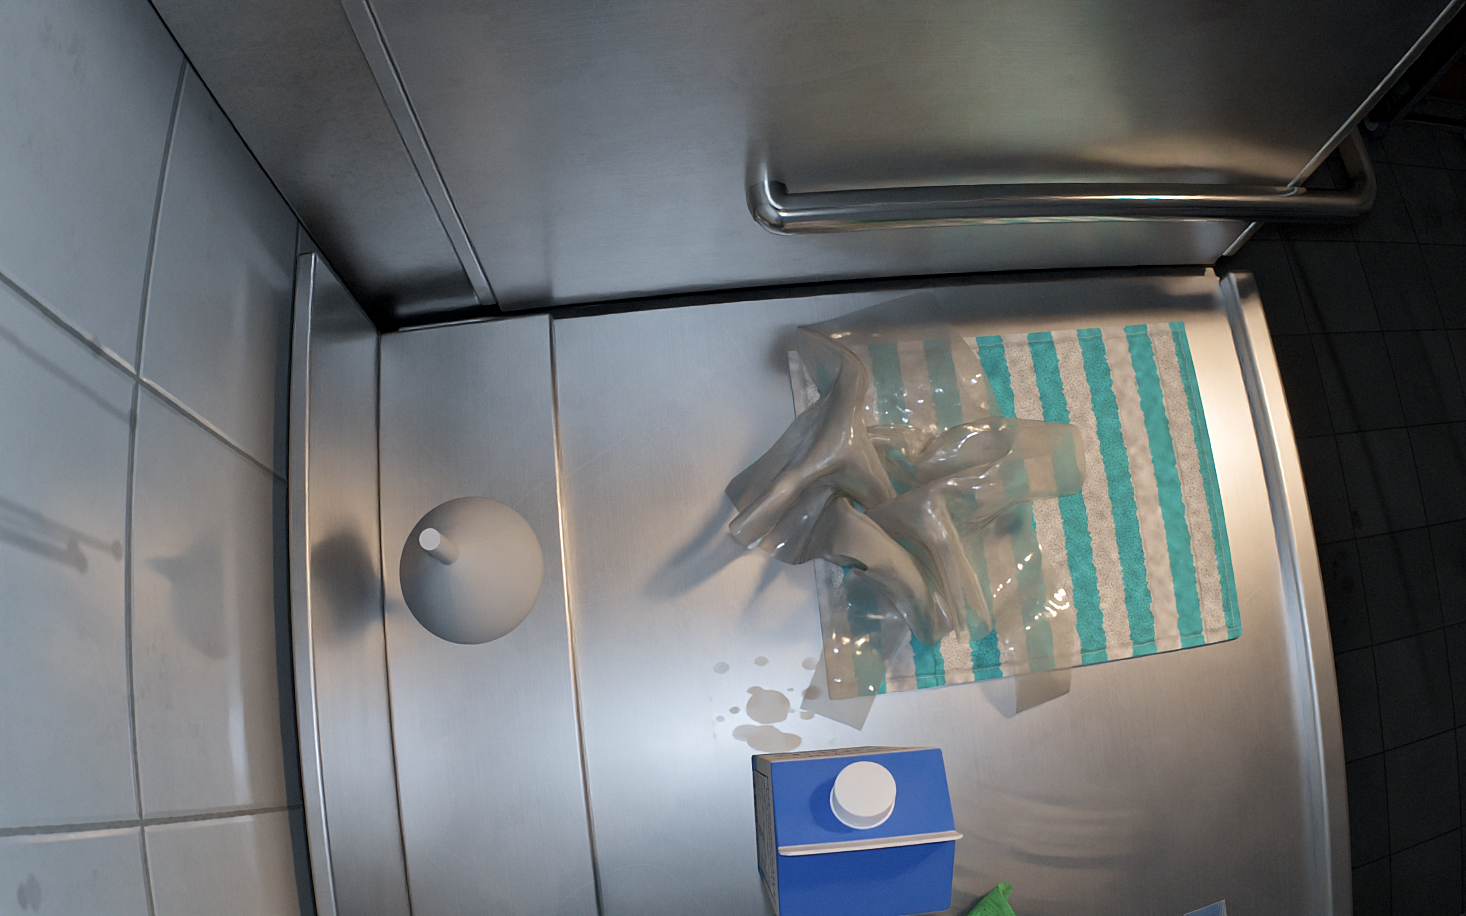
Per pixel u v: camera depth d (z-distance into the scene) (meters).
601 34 0.464
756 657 0.715
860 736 0.703
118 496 0.395
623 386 0.760
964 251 0.746
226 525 0.513
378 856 0.606
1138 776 0.697
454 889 0.653
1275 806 0.691
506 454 0.727
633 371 0.763
